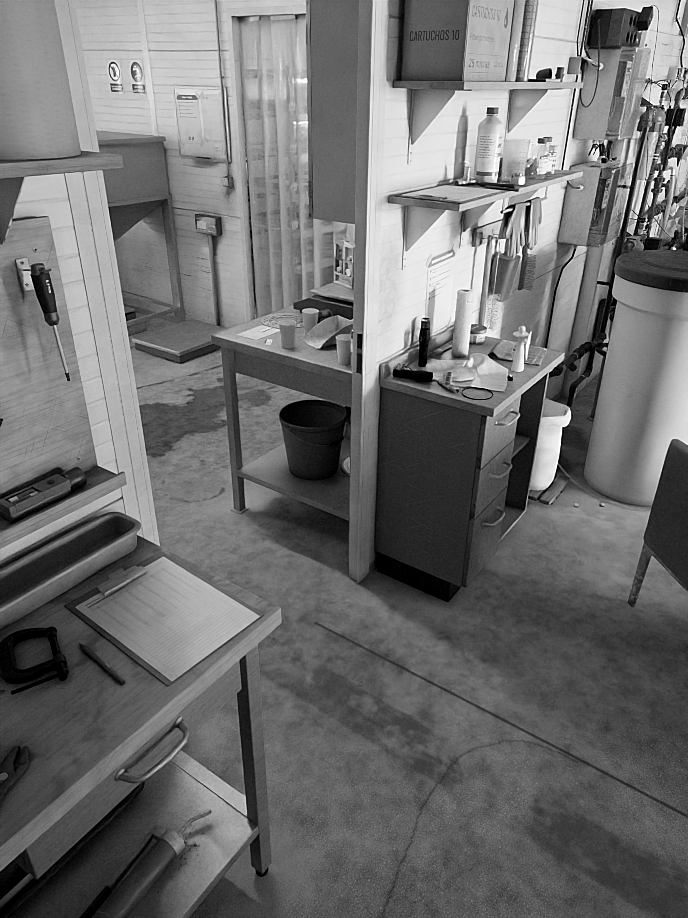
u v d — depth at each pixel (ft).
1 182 3.558
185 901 4.836
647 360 9.723
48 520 4.200
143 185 15.932
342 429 9.660
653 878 5.747
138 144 15.526
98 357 4.616
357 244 6.980
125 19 15.527
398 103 6.638
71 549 4.766
